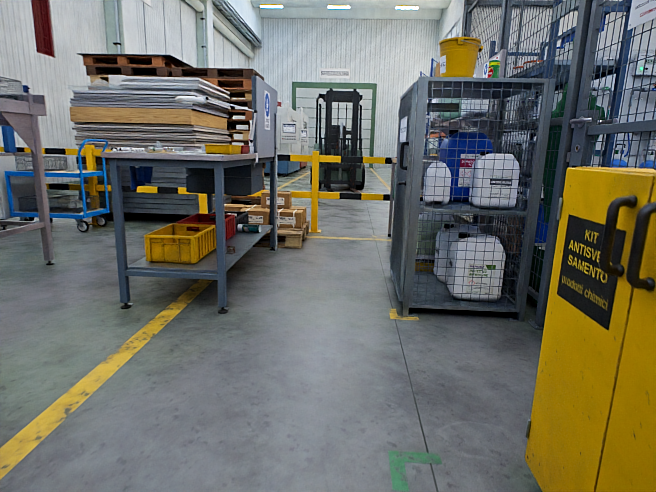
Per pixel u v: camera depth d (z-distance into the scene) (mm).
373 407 1575
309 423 1473
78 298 2595
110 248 3848
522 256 2349
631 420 766
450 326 2326
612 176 850
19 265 3248
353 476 1240
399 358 1952
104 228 4742
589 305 912
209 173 3359
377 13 20915
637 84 4277
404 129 2519
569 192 1015
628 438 772
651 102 4305
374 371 1831
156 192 4867
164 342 2048
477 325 2349
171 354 1932
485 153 2250
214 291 2784
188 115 4815
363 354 1981
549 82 2148
